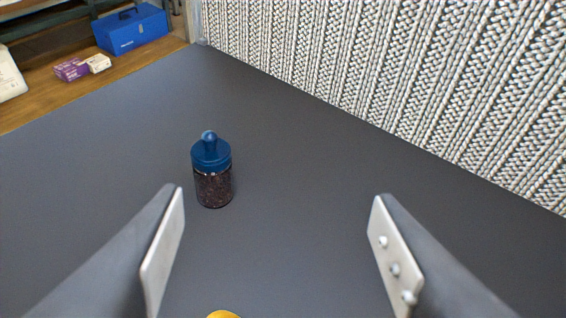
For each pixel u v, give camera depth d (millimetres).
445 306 63
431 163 796
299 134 835
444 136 779
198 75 975
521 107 653
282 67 959
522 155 699
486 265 629
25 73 1974
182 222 97
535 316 571
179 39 2333
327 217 678
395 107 814
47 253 593
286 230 653
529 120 657
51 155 742
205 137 579
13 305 533
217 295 563
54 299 58
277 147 800
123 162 741
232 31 1000
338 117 887
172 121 839
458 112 730
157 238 75
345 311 558
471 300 64
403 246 78
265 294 568
